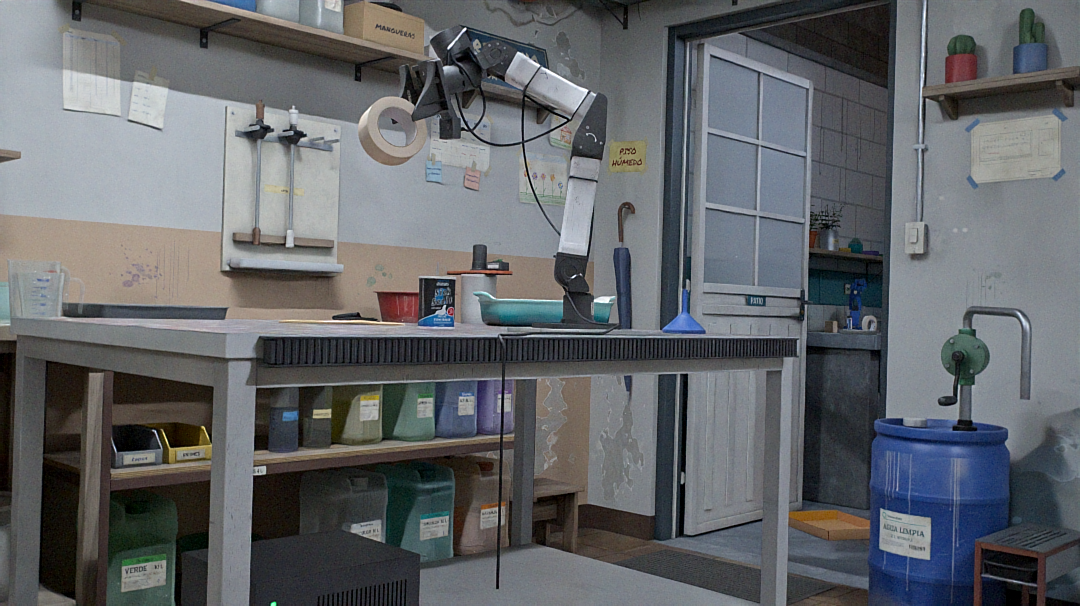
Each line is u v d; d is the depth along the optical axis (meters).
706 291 4.328
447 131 2.056
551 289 4.274
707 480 4.365
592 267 4.454
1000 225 3.270
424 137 1.973
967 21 3.358
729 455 4.484
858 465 5.053
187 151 3.129
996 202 3.280
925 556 2.961
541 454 4.246
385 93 3.653
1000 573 2.727
